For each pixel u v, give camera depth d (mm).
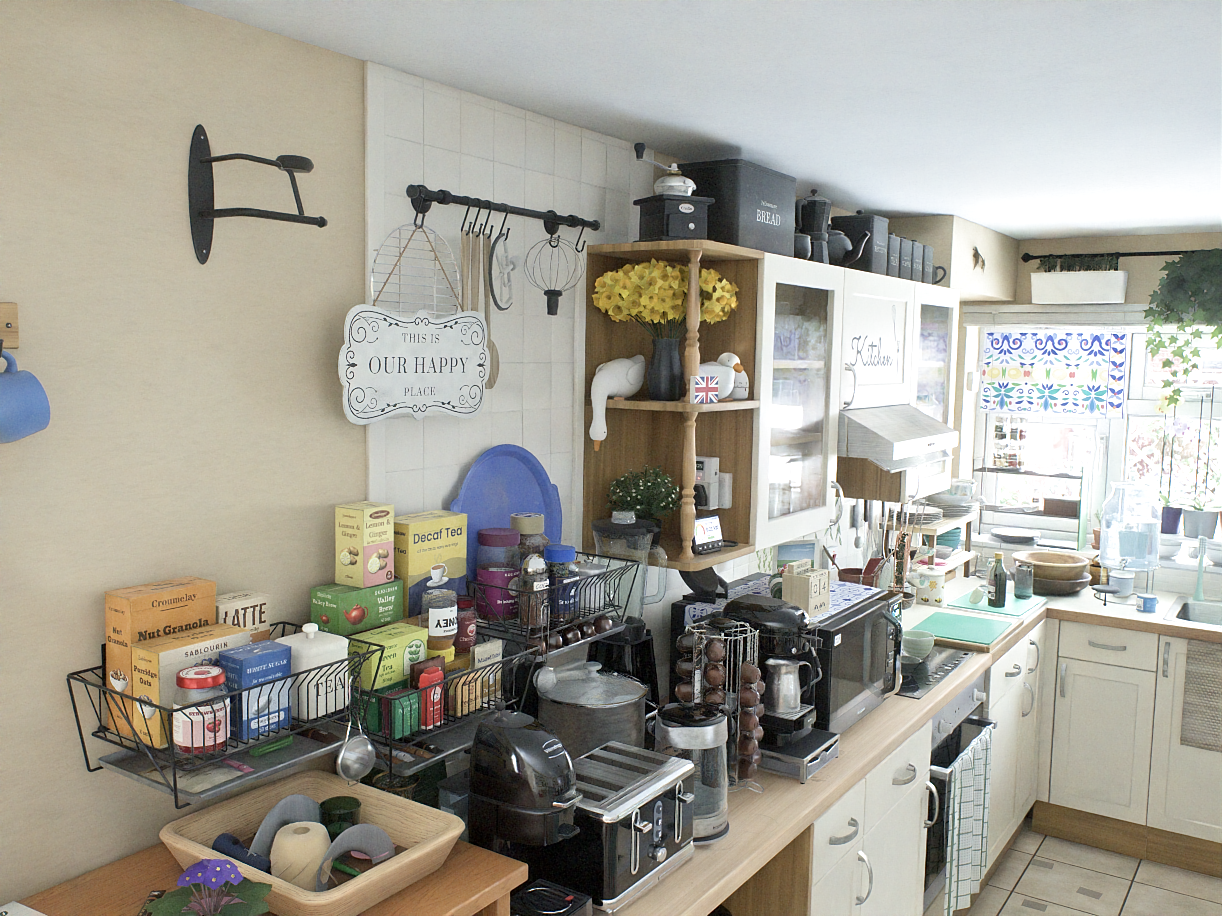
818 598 2642
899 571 3669
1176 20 1586
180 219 1614
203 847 1494
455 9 1595
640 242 2374
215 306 1675
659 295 2358
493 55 1842
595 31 1692
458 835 1567
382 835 1571
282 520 1813
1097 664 3972
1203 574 4281
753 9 1570
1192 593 4306
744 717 2240
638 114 2282
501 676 1929
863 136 2470
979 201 3472
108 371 1536
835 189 3272
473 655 1918
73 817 1540
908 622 3700
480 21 1651
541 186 2317
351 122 1876
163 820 1663
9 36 1392
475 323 2065
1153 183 3057
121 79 1522
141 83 1547
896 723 2736
